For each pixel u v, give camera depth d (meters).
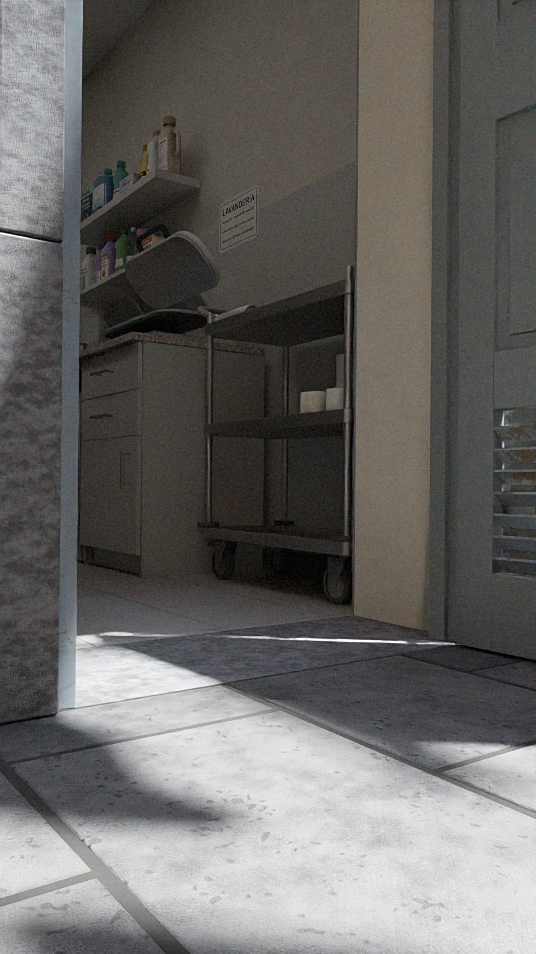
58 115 1.148
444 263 1.739
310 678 1.387
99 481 3.069
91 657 1.530
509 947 0.587
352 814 0.819
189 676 1.388
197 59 3.669
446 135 1.738
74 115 1.188
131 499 2.822
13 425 1.111
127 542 2.847
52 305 1.143
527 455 1.543
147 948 0.581
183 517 2.897
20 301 1.116
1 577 1.101
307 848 0.742
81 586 2.560
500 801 0.860
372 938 0.597
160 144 3.607
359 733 1.083
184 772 0.933
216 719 1.146
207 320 2.763
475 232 1.626
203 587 2.563
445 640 1.729
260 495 3.099
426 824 0.797
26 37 1.120
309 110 2.948
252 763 0.965
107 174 4.202
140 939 0.592
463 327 1.647
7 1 1.105
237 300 3.356
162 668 1.446
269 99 3.170
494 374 1.586
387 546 1.947
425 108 1.855
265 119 3.193
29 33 1.123
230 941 0.591
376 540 1.981
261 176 3.213
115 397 2.949
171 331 3.124
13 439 1.111
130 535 2.826
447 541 1.736
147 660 1.509
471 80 1.638
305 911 0.633
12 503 1.110
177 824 0.791
